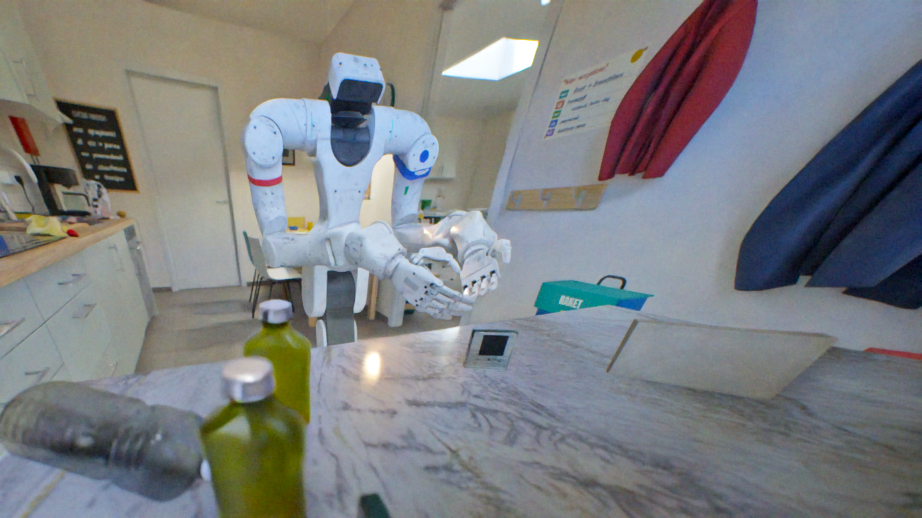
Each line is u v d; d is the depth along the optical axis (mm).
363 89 778
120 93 3282
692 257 1243
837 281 935
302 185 4186
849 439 483
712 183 1191
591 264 1507
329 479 385
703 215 1212
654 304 1342
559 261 1624
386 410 513
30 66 2225
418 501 359
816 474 423
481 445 443
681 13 1237
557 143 1575
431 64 2231
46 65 3080
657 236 1311
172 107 3485
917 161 915
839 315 1044
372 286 3124
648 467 418
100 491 369
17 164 2448
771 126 1098
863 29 1001
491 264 707
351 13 3021
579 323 888
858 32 1005
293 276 2993
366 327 3097
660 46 1277
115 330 1739
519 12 3249
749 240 1074
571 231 1561
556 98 1564
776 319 1121
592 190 1455
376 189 3015
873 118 925
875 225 907
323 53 3618
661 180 1288
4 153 2318
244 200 4020
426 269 643
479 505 357
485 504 358
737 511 369
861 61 1001
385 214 2938
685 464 425
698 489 391
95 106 3246
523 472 401
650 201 1318
